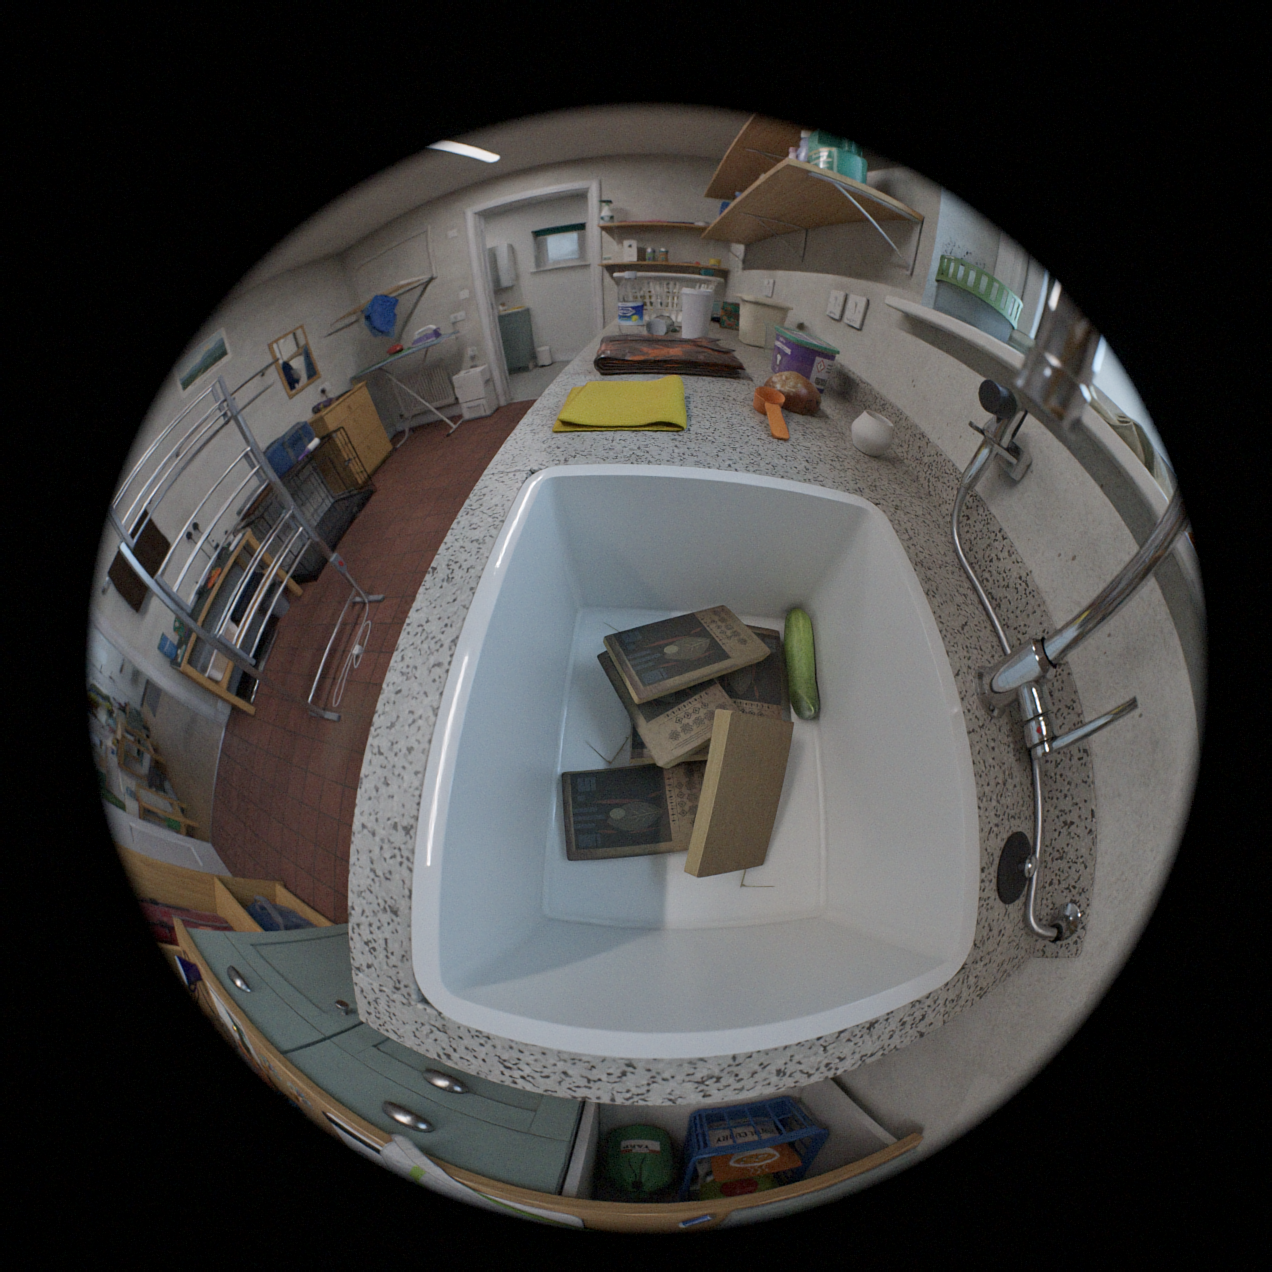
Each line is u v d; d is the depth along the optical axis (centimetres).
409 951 13.2
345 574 115.8
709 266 114.9
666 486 32.5
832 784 38.2
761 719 34.8
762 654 40.1
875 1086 15.8
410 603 135.4
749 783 34.1
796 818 39.0
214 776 83.4
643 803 38.4
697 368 48.3
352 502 162.7
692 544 39.7
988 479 24.0
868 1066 21.1
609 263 115.5
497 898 22.7
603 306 160.7
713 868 32.0
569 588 46.1
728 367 47.6
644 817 37.7
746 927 32.1
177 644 55.5
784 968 19.7
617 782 39.5
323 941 46.3
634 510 35.6
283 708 109.2
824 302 46.5
